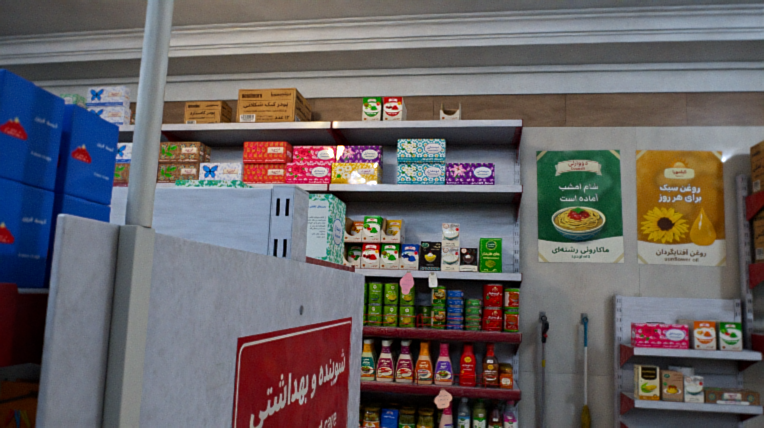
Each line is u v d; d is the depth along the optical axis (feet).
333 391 2.803
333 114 11.102
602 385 9.627
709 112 9.957
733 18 8.956
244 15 9.873
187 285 1.328
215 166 9.918
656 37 9.235
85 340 0.970
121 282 1.045
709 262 9.611
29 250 1.034
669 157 9.957
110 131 1.274
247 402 1.700
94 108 10.495
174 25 10.338
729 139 9.840
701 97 10.016
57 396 0.903
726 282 9.529
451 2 9.171
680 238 9.741
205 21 10.144
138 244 1.060
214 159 11.173
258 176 9.826
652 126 10.088
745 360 8.915
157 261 1.197
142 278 1.075
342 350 2.992
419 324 8.948
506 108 10.561
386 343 9.050
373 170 9.438
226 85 11.523
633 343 8.917
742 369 9.006
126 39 10.707
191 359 1.352
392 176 10.538
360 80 11.065
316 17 9.859
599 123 10.245
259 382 1.797
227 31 10.291
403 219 9.679
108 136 1.267
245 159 9.839
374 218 9.371
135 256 1.051
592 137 10.232
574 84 10.377
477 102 10.667
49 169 1.086
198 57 10.665
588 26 9.359
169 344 1.250
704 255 9.639
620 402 9.346
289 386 2.103
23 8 9.818
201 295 1.399
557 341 9.845
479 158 10.321
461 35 9.734
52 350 0.892
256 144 9.842
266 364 1.858
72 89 12.119
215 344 1.481
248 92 10.057
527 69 10.462
